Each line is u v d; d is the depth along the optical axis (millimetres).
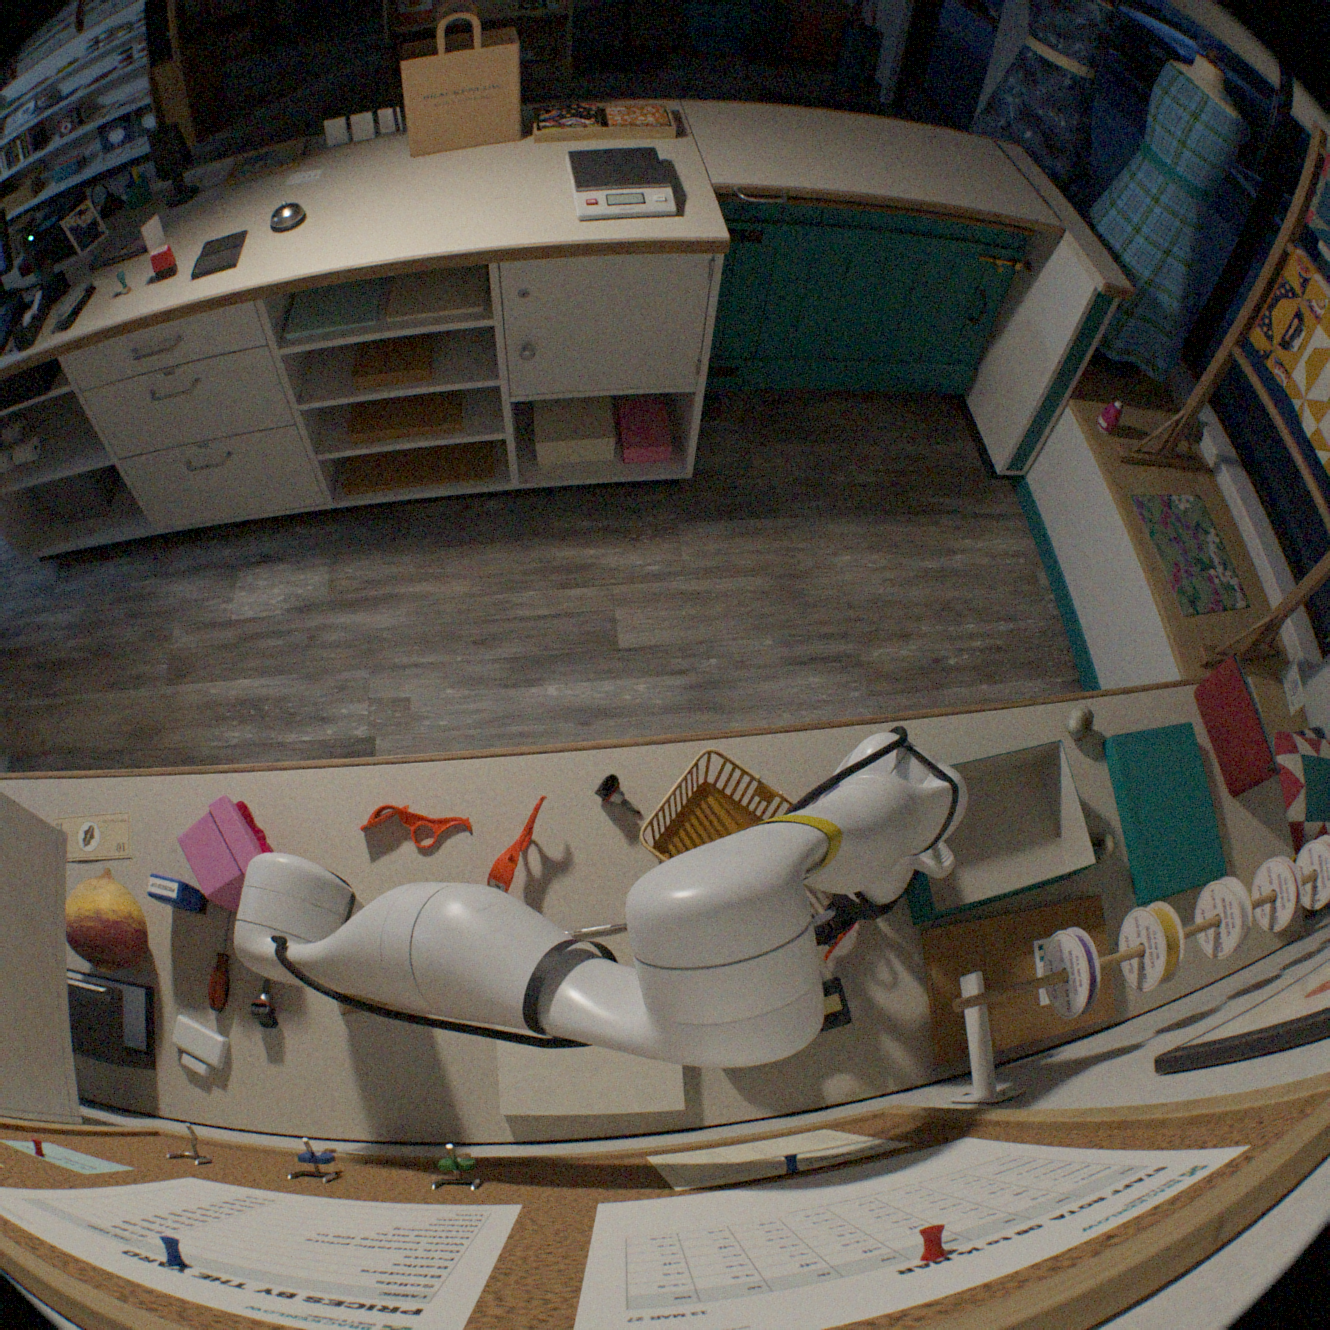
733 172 1650
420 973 494
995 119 2092
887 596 2254
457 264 1501
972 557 2329
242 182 1644
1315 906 671
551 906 973
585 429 2195
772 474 2411
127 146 3327
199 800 998
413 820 997
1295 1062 259
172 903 873
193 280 1459
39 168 3166
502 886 955
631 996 454
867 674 2150
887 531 2348
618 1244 280
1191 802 1026
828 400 2558
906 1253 201
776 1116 899
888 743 674
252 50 4113
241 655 2090
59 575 2175
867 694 2126
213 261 1466
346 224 1528
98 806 980
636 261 1596
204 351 1597
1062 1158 266
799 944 395
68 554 2198
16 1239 116
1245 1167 132
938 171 1750
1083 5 1428
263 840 928
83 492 2003
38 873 591
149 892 860
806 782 1054
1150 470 1958
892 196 1658
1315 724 1622
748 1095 883
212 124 3548
